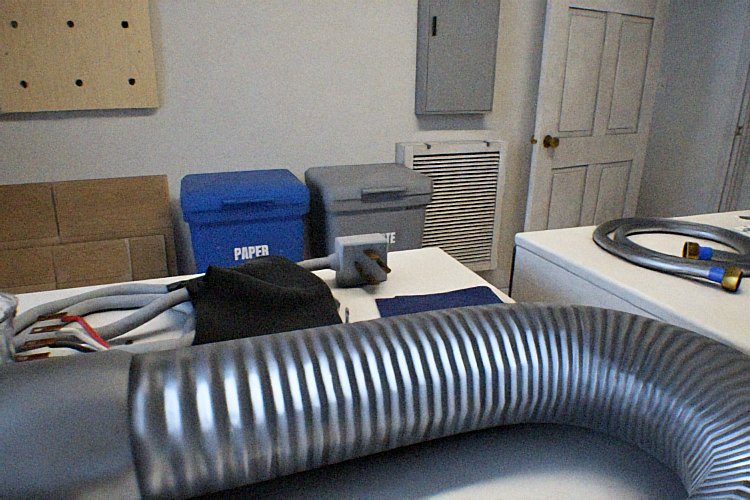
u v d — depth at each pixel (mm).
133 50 1903
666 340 353
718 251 746
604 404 358
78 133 1967
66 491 261
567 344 369
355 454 336
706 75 3508
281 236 1895
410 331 362
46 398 271
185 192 1746
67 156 1979
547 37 2294
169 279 689
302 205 1861
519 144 2663
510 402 361
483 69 2350
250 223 1835
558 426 407
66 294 639
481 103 2403
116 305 595
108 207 2069
